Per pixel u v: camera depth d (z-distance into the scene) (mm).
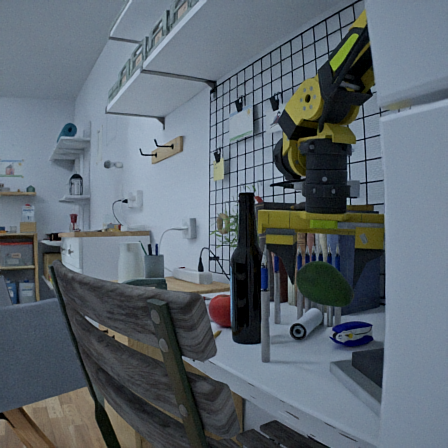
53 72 3773
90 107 3768
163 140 1994
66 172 4661
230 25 1061
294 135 543
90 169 3684
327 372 447
